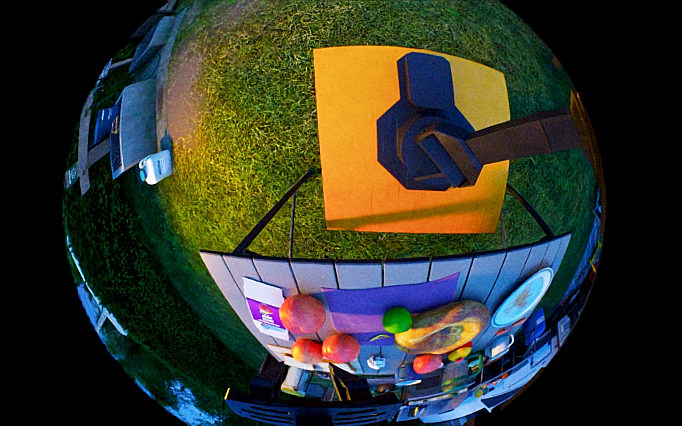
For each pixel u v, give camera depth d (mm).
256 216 1225
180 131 1065
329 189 497
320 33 719
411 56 290
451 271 320
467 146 232
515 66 505
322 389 3068
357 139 436
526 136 141
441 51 653
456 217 467
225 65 843
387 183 466
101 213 890
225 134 1031
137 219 1585
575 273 859
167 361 1153
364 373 592
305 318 340
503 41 431
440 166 292
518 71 522
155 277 1612
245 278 415
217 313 2006
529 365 612
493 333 401
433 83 306
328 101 410
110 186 1045
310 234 1183
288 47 769
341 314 412
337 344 400
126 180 1347
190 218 1358
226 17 652
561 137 85
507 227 958
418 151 345
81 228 447
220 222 1310
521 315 332
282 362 196
